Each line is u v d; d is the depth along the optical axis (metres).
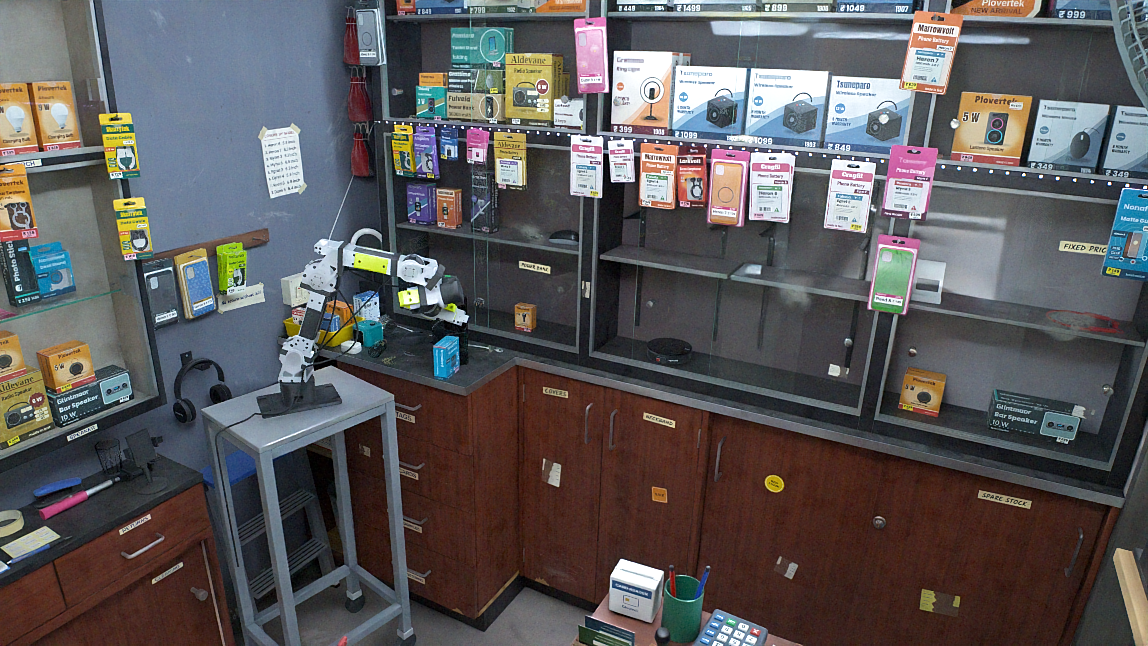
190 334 2.110
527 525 2.502
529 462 2.412
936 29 1.521
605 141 1.978
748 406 1.998
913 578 1.917
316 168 2.424
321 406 1.947
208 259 2.119
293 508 2.425
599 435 2.243
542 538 2.487
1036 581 1.762
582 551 2.418
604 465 2.268
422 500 2.318
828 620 2.098
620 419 2.188
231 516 2.030
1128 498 1.562
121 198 1.706
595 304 2.179
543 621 2.503
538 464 2.396
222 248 2.112
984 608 1.846
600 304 2.217
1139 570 0.837
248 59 2.109
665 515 2.214
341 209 2.562
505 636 2.430
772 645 1.162
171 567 1.944
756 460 2.057
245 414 1.897
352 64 2.477
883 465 1.867
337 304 2.397
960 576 1.853
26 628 1.570
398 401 2.234
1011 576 1.789
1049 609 1.765
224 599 2.082
